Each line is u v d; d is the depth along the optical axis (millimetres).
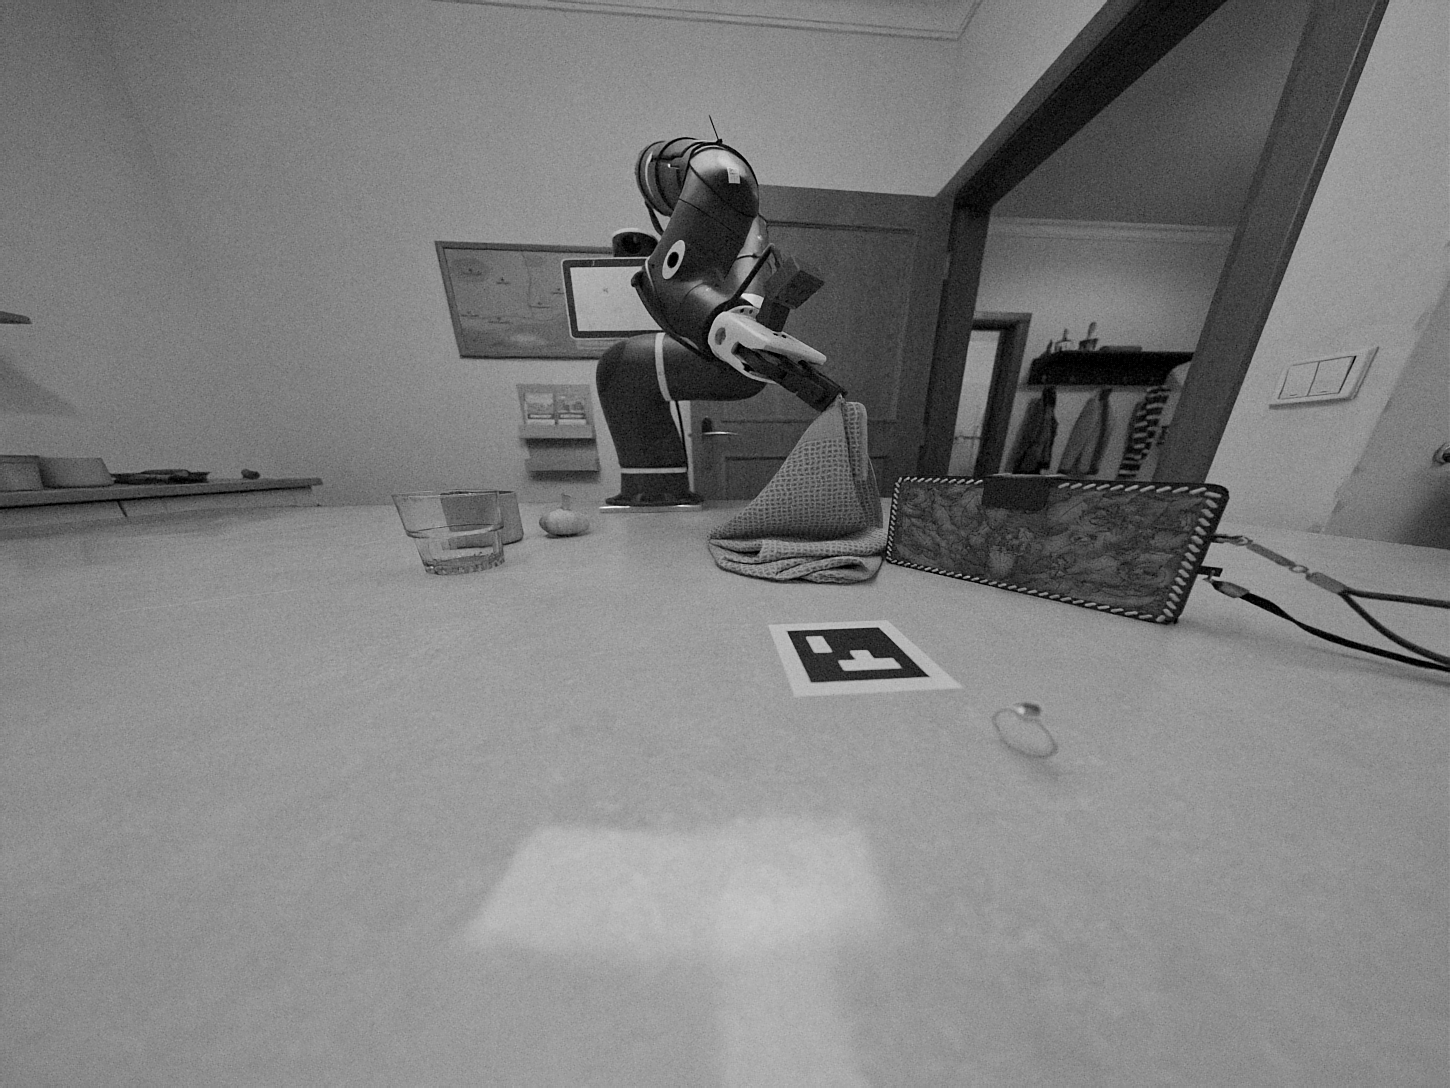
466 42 1175
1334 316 535
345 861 101
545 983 77
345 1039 70
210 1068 67
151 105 1166
